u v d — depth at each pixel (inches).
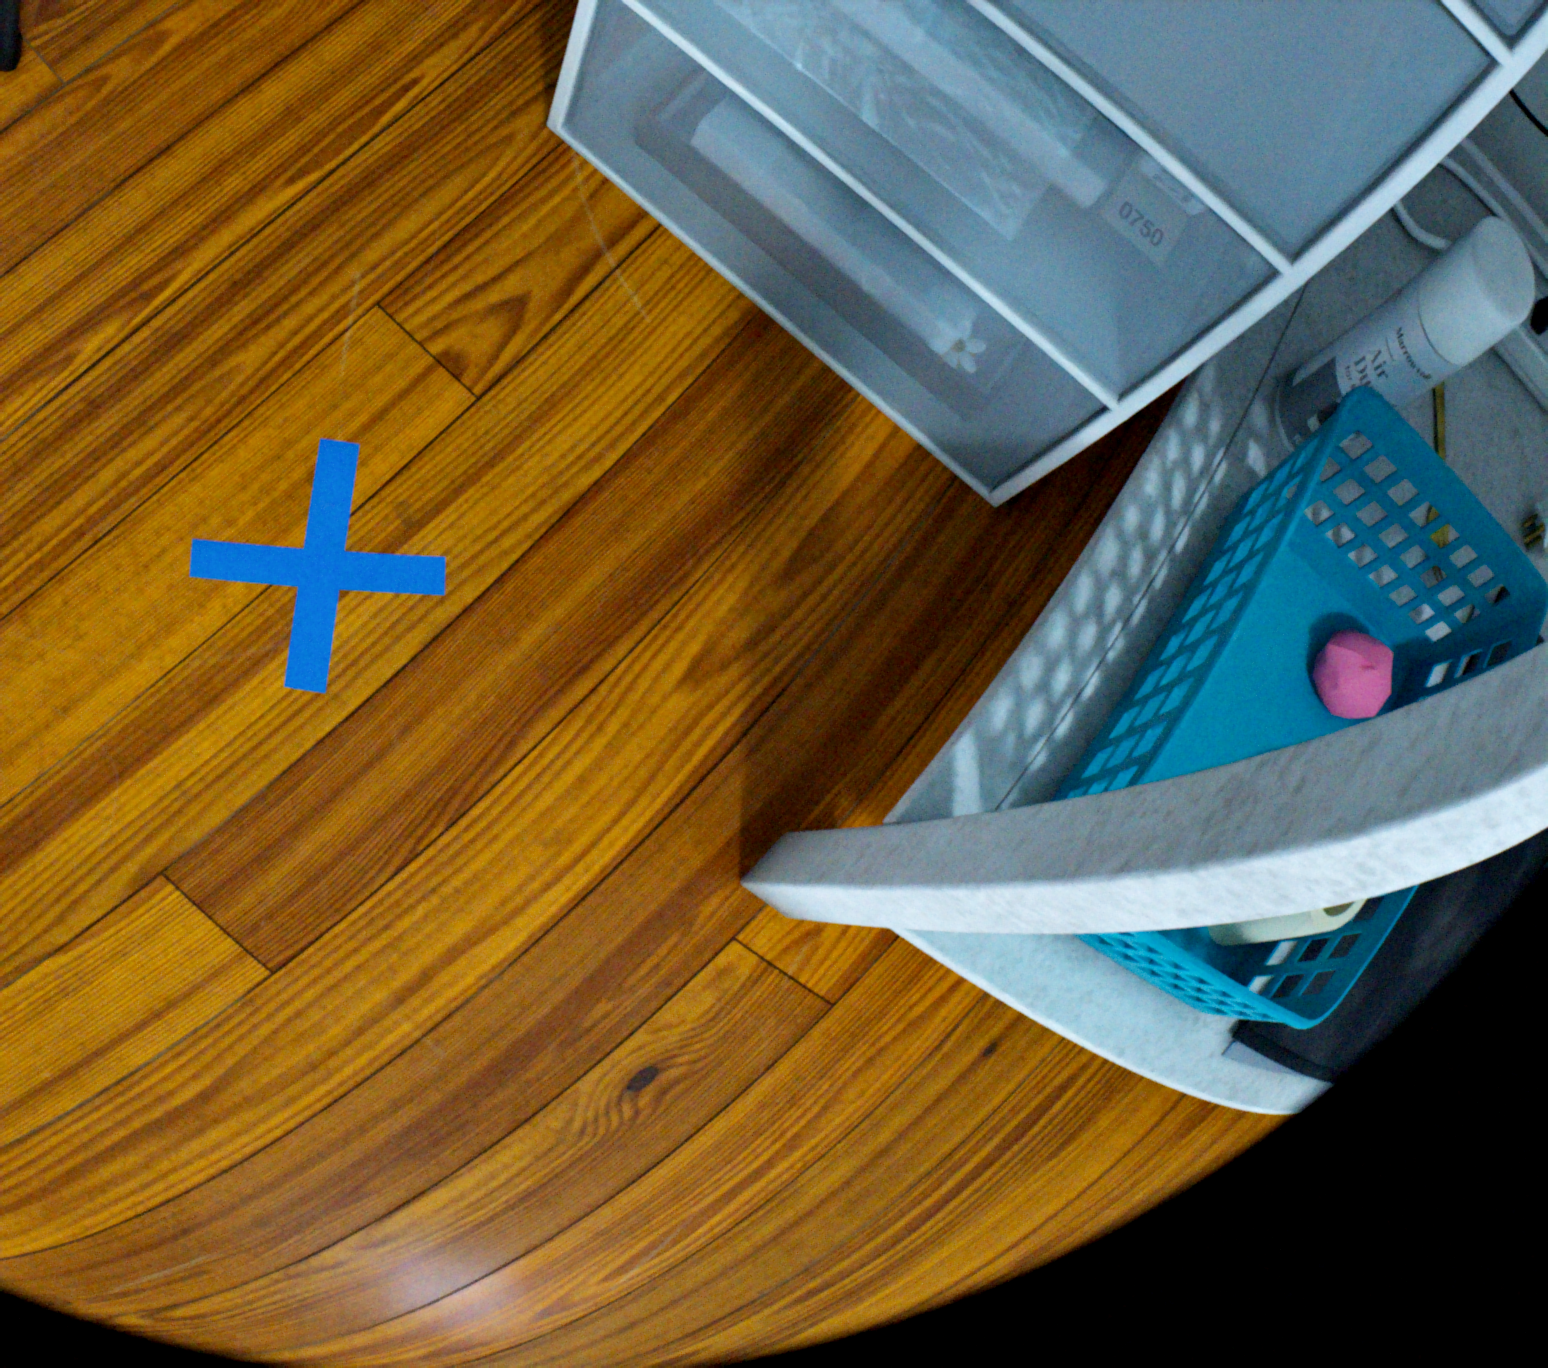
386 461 30.42
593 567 29.41
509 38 37.61
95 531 28.53
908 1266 16.71
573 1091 21.56
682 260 34.24
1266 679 21.75
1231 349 26.59
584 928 24.22
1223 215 20.32
